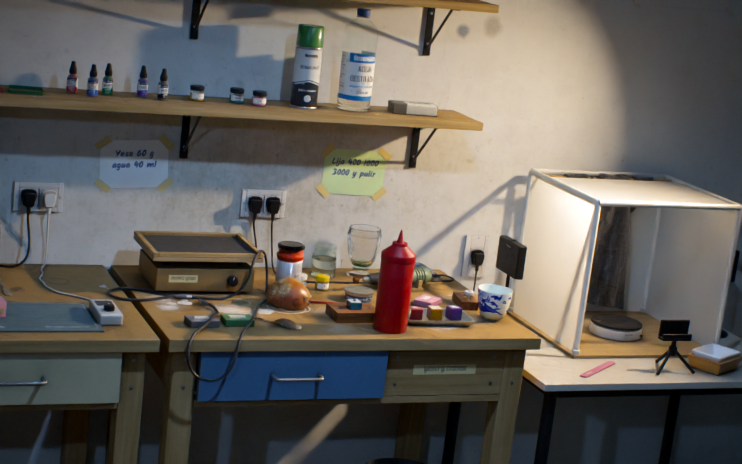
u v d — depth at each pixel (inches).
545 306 163.28
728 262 161.08
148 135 151.92
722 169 176.79
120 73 149.32
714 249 163.88
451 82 161.94
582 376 151.23
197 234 152.99
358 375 140.34
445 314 148.38
